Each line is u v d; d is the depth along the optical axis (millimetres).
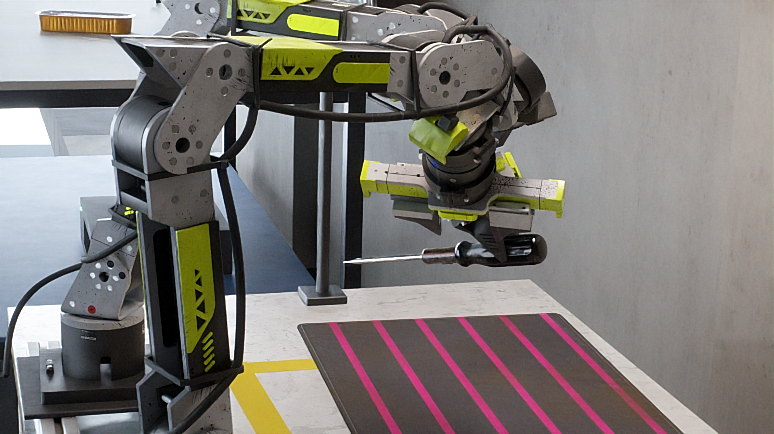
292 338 2089
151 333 1255
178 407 1219
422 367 1986
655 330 2595
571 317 2213
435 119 1326
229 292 3937
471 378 1953
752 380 2143
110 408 1706
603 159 2773
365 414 1827
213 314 1215
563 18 2924
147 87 1208
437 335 2109
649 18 2570
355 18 1570
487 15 3330
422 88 1284
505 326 2155
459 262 1604
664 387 2571
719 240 2367
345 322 2151
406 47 1304
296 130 4853
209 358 1220
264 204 5347
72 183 5002
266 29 1597
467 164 1356
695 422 1843
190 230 1184
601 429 1804
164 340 1266
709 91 2379
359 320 2171
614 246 2742
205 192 1190
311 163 4893
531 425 1809
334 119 1230
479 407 1859
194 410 1216
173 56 1147
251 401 1864
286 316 2178
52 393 1709
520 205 1421
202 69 1159
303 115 1213
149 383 1261
